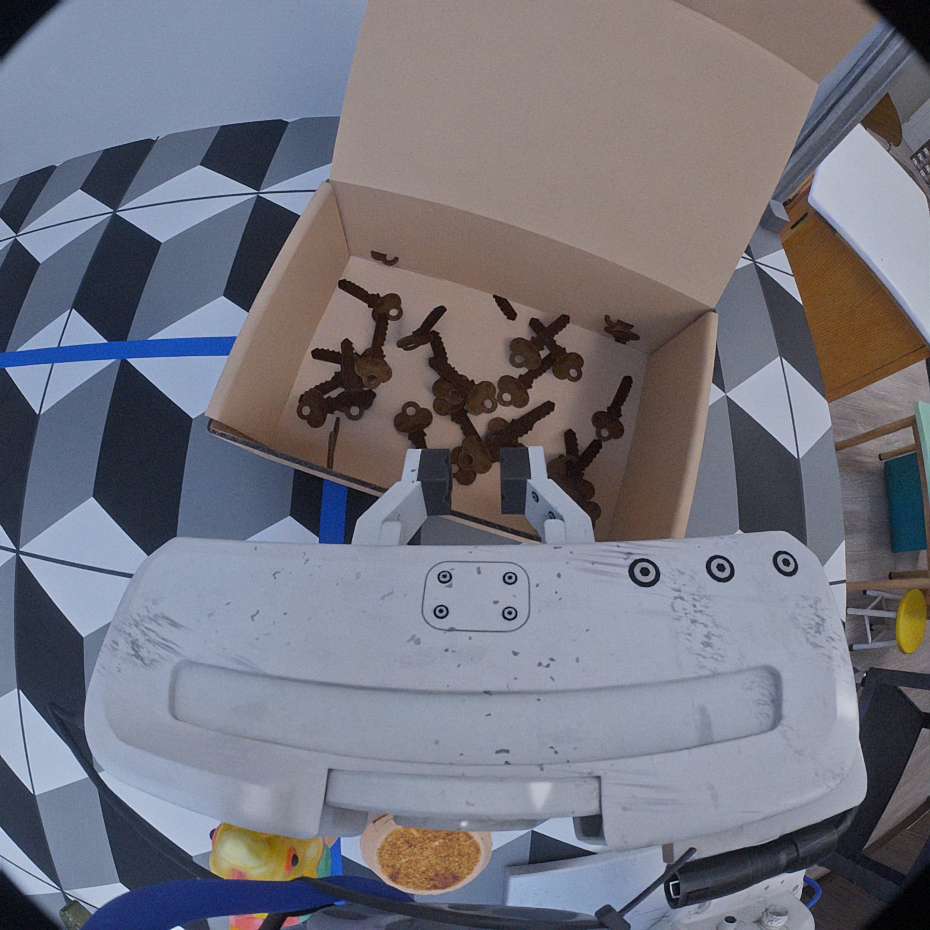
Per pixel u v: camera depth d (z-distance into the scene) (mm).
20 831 167
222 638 92
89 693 73
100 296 283
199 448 268
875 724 901
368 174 211
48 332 270
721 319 343
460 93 176
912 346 610
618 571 100
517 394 288
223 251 303
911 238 617
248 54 260
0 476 239
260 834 124
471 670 86
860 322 687
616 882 217
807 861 52
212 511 261
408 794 58
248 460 271
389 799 59
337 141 199
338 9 231
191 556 109
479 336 294
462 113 183
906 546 1190
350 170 210
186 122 321
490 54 159
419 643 91
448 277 293
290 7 221
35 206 296
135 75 244
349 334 286
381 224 250
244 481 268
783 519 308
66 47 177
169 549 111
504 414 288
